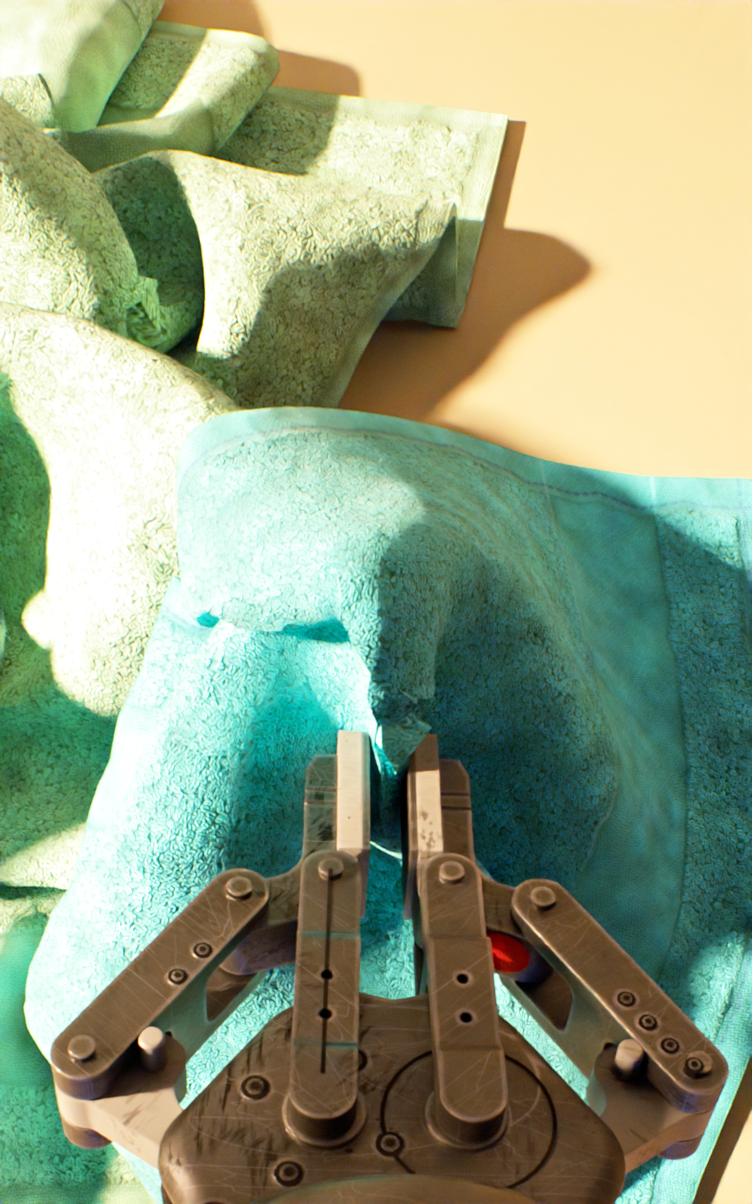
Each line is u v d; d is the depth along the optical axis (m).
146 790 0.337
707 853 0.404
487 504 0.372
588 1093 0.305
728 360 0.421
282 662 0.338
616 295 0.424
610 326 0.423
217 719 0.335
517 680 0.359
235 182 0.383
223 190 0.381
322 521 0.320
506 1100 0.276
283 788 0.347
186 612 0.360
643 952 0.395
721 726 0.408
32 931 0.402
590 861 0.383
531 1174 0.276
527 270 0.426
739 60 0.428
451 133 0.426
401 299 0.419
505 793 0.373
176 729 0.335
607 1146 0.282
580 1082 0.385
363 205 0.390
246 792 0.342
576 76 0.430
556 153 0.428
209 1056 0.357
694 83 0.428
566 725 0.367
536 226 0.427
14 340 0.356
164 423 0.348
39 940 0.402
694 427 0.420
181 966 0.297
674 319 0.423
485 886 0.322
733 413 0.420
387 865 0.368
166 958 0.298
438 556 0.329
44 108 0.400
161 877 0.340
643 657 0.405
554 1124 0.283
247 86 0.412
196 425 0.347
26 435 0.388
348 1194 0.242
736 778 0.407
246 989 0.321
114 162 0.401
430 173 0.425
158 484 0.354
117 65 0.410
